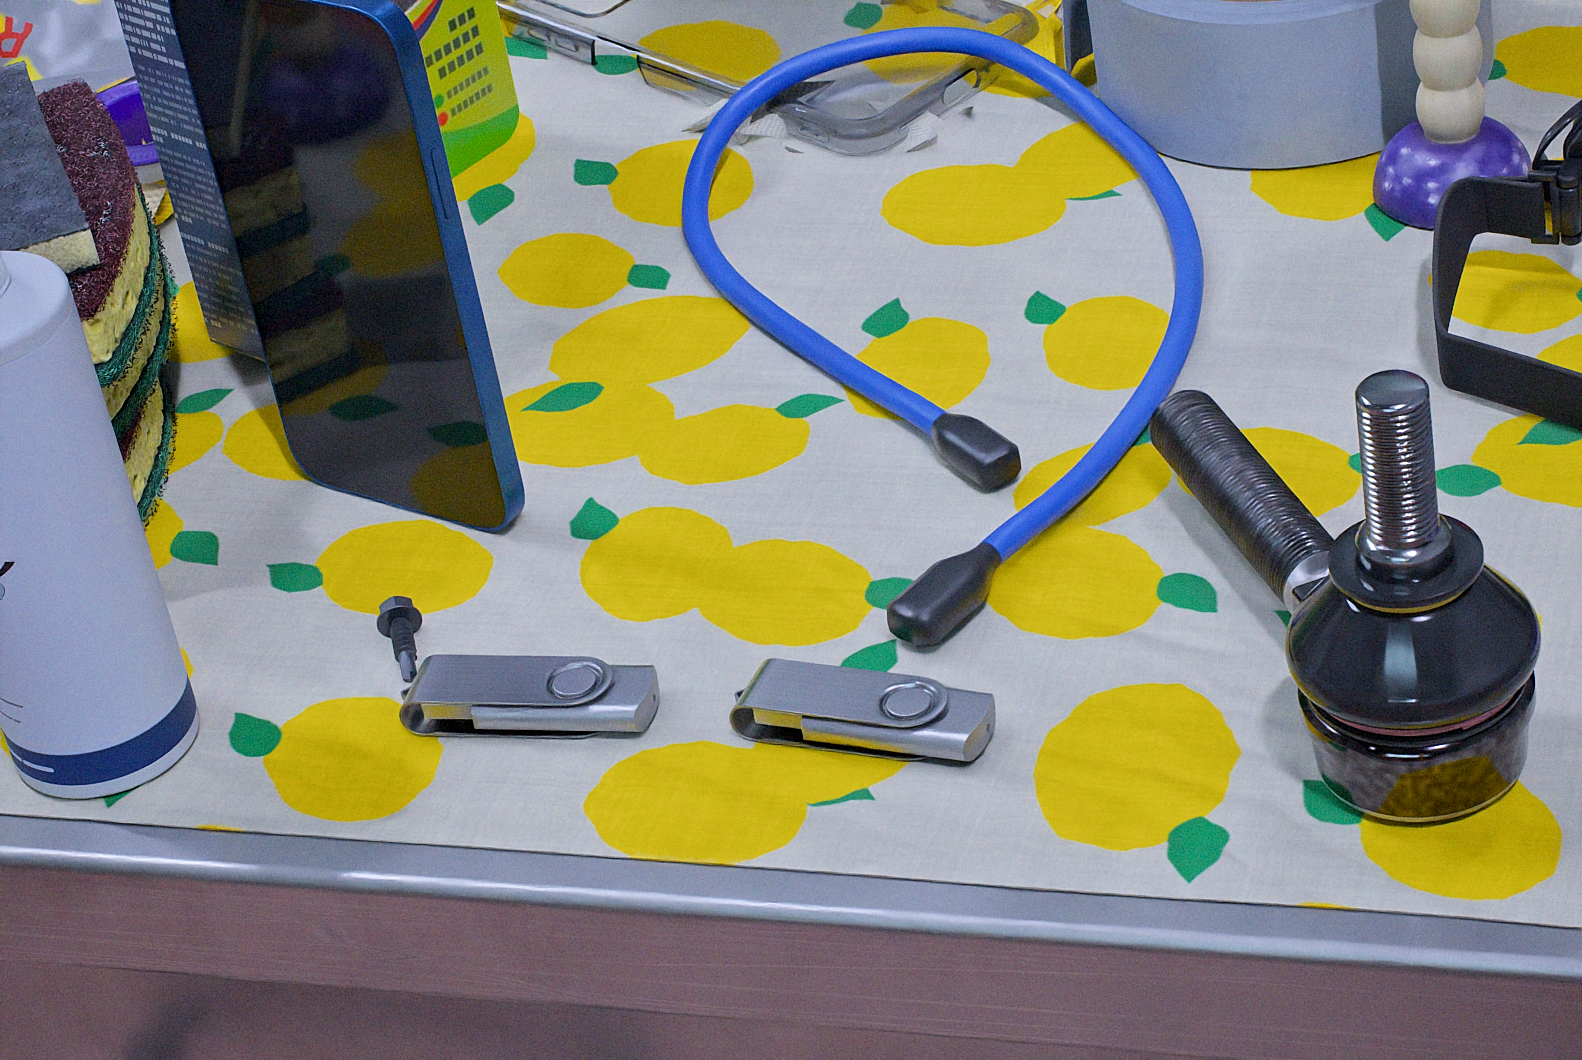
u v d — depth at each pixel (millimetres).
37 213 966
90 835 908
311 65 919
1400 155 1034
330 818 898
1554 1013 806
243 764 919
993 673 904
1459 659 814
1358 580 819
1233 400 980
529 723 905
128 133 1171
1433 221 1028
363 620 959
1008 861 850
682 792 886
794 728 897
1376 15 1043
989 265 1049
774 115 1118
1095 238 1053
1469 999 810
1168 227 1043
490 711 907
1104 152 1089
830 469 982
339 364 977
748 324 1043
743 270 1066
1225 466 912
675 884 862
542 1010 917
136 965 916
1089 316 1022
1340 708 821
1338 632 822
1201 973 826
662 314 1054
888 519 961
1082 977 836
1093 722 884
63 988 959
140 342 980
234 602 974
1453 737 822
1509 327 989
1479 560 818
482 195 1121
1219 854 842
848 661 916
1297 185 1059
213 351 1073
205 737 930
